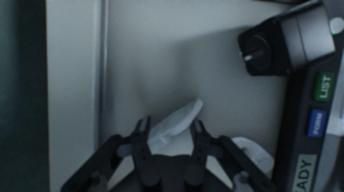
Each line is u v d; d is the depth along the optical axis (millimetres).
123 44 178
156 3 175
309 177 185
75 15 145
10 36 222
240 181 101
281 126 199
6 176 232
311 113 172
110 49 178
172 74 186
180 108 192
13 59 229
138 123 166
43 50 283
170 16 178
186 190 86
